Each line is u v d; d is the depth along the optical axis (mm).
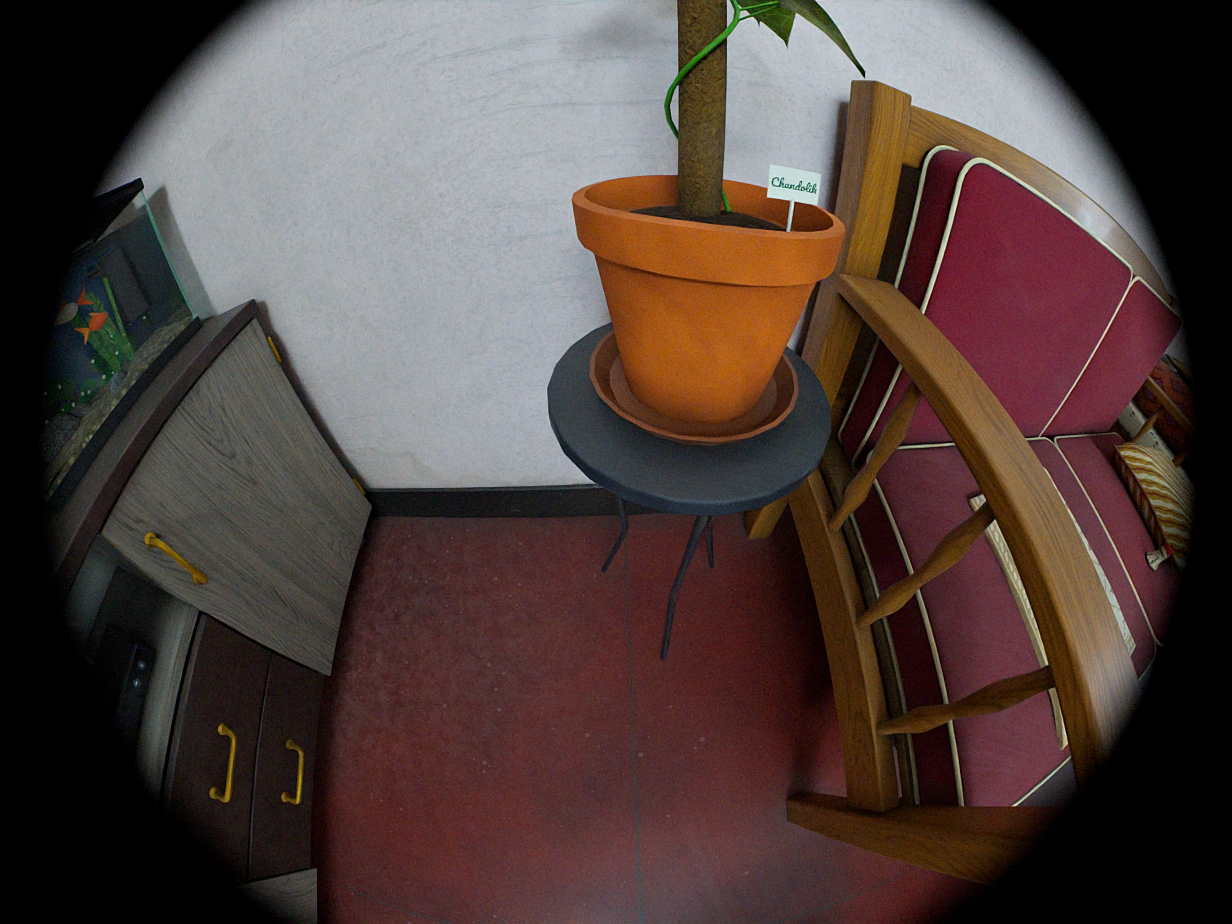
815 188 182
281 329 457
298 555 500
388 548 779
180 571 245
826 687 556
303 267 391
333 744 464
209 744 193
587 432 299
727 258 170
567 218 402
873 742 279
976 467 192
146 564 192
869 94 205
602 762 503
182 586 243
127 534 172
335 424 623
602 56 253
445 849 362
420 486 768
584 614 692
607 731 542
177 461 261
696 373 250
